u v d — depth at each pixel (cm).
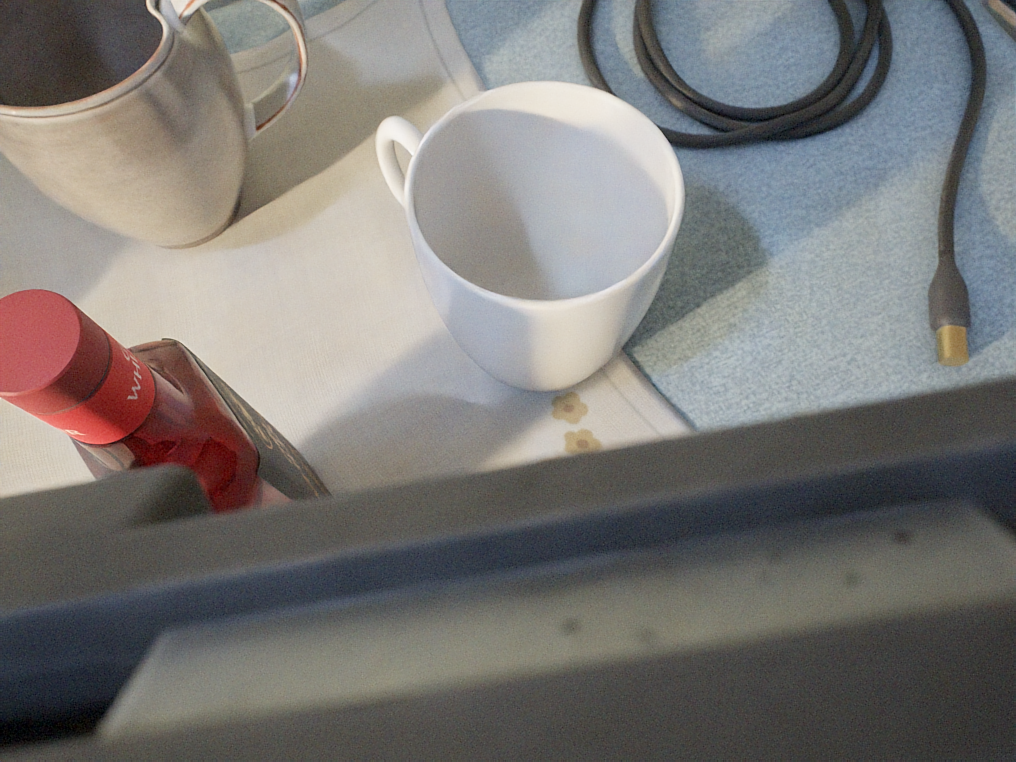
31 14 28.8
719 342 32.8
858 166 35.9
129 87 24.2
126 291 33.4
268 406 31.8
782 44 38.4
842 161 36.0
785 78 37.7
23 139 25.0
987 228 34.7
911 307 33.4
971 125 35.9
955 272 32.6
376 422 31.5
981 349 32.7
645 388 32.0
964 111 37.0
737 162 36.0
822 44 38.4
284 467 20.8
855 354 32.6
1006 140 36.4
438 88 37.4
